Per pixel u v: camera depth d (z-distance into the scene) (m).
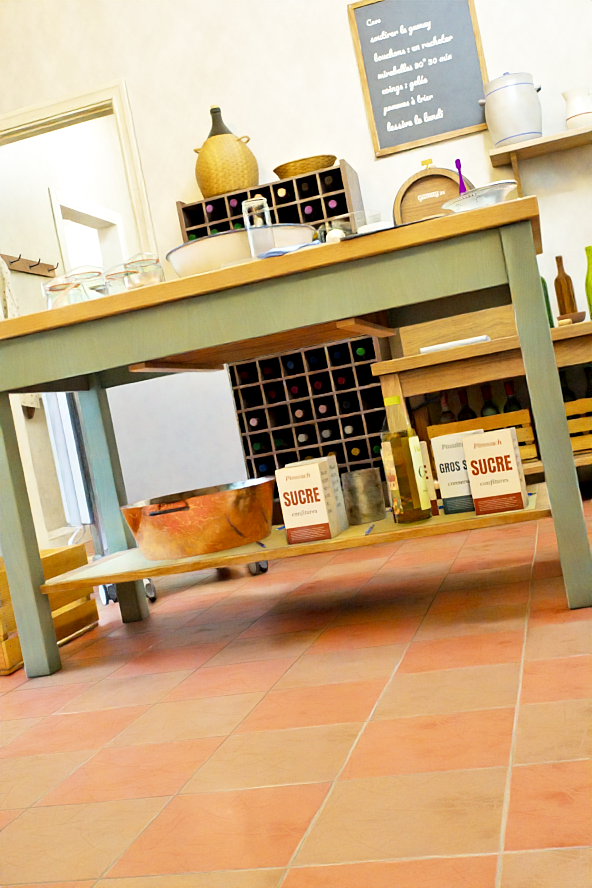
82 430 3.220
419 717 1.406
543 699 1.384
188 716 1.635
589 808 1.012
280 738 1.429
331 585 2.655
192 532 2.184
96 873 1.079
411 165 4.108
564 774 1.110
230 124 4.290
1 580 2.280
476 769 1.173
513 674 1.529
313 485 2.056
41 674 2.174
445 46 4.028
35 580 2.181
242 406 4.076
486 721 1.336
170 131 4.361
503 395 4.078
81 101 4.446
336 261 1.927
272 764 1.324
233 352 2.294
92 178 6.754
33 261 5.709
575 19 3.907
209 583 3.117
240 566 3.383
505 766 1.166
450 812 1.066
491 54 3.997
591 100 3.913
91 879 1.066
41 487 5.388
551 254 3.992
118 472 2.676
